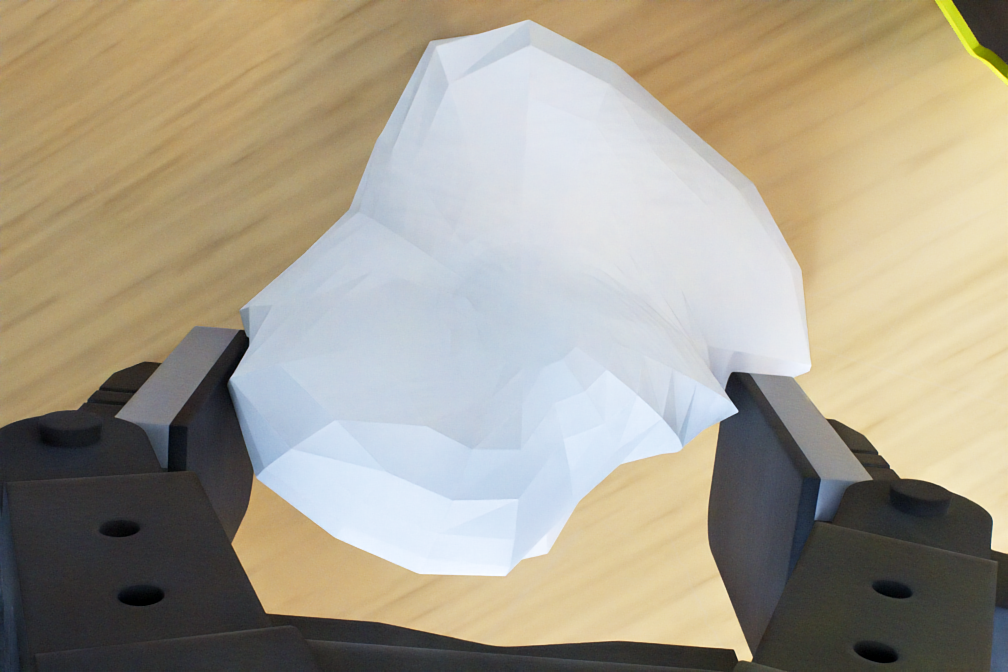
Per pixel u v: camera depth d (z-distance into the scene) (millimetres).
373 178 151
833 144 172
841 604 77
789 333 159
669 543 177
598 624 179
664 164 149
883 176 171
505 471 125
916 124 170
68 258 189
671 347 136
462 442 123
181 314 187
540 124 144
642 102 150
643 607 178
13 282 191
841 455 122
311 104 183
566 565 179
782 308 158
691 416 134
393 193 147
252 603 70
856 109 172
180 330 187
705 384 135
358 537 128
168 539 77
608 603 178
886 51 171
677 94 175
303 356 125
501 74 146
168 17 186
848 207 172
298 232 184
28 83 190
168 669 58
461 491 123
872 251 172
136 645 60
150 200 187
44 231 190
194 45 185
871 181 171
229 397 133
